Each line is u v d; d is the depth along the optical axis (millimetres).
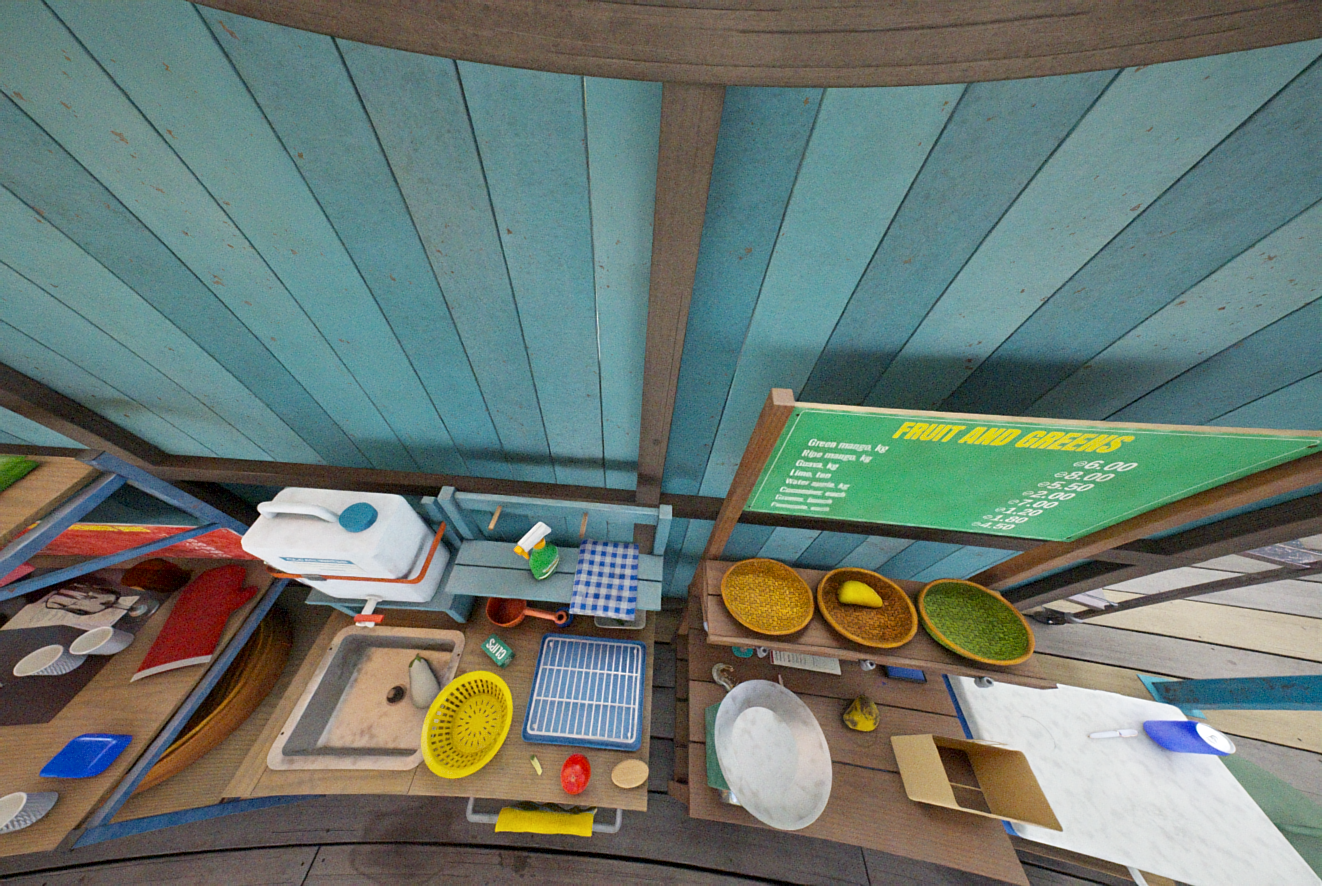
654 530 1449
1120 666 2148
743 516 1224
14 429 1215
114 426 1161
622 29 442
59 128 630
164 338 905
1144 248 627
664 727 1866
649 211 610
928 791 1086
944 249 629
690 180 537
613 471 1168
